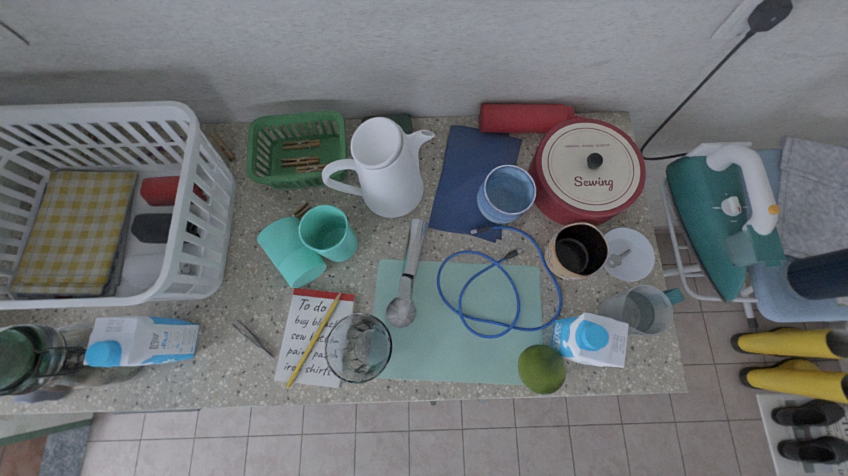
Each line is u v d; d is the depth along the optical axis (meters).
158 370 0.587
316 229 0.611
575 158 0.618
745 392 1.385
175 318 0.611
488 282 0.626
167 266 0.463
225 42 0.536
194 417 1.365
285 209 0.667
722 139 0.847
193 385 0.580
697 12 0.511
